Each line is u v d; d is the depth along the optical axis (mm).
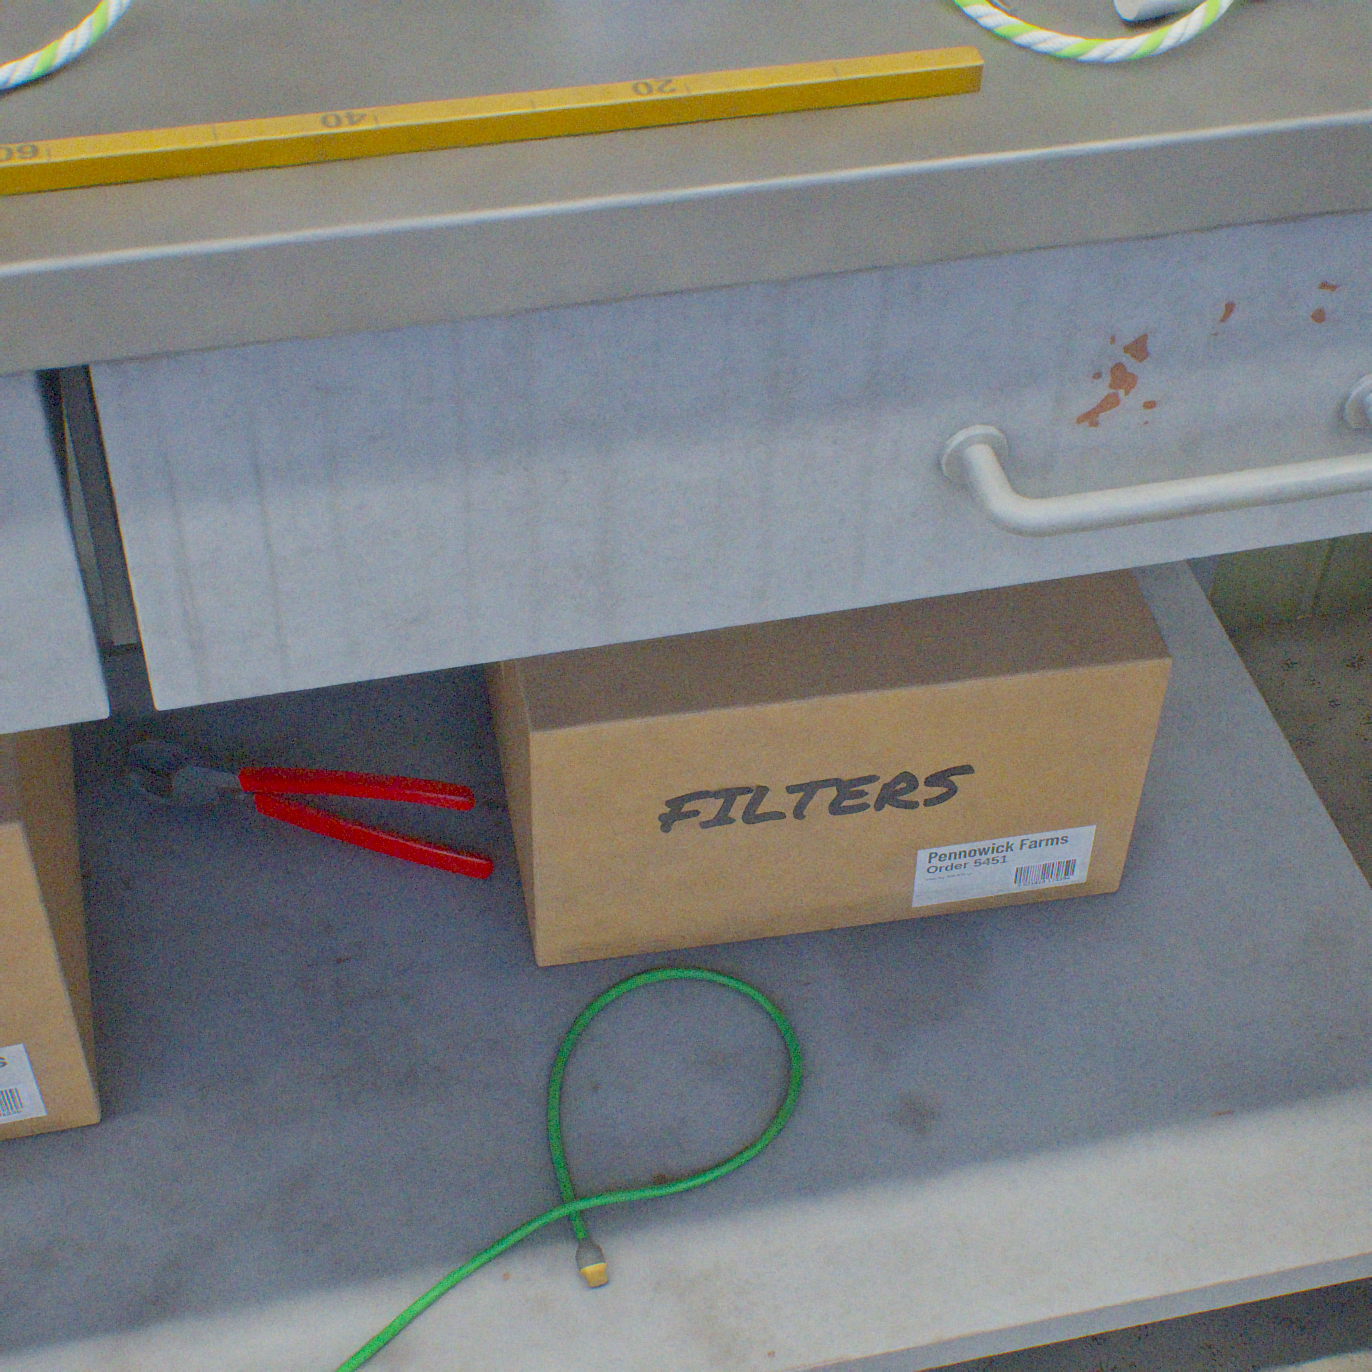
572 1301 1241
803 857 1366
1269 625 1848
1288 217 706
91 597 1558
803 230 667
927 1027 1371
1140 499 741
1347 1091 1348
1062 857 1410
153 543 710
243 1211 1274
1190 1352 1407
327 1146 1304
